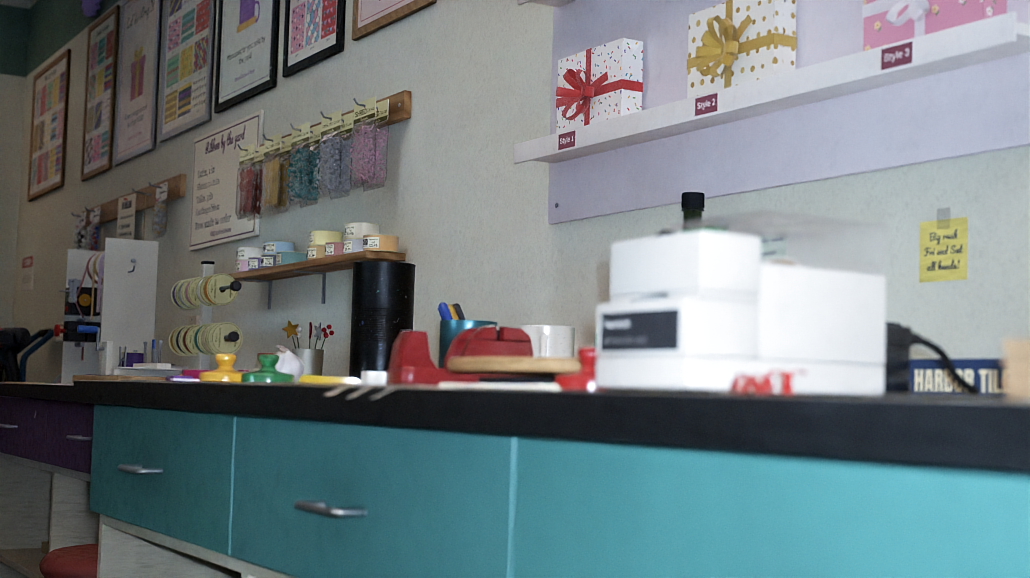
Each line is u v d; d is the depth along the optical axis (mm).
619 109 2240
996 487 694
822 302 1083
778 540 826
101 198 5174
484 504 1122
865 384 1103
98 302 3798
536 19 2591
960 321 1696
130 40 4935
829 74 1776
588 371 1173
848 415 742
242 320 3822
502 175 2662
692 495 897
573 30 2457
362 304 2214
